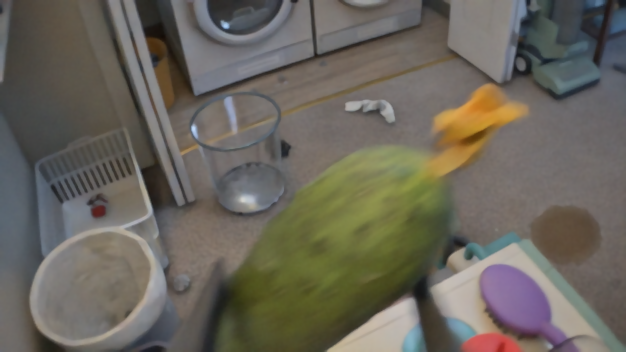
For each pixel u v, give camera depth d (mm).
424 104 2176
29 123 1644
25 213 1479
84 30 1548
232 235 1734
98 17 1529
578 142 1961
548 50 2159
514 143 1976
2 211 1258
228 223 1773
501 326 550
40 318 1067
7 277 1117
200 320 146
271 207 1814
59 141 1750
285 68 2430
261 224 1762
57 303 1215
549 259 1580
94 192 1849
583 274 1526
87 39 1573
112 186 1874
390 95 2232
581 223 1669
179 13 1998
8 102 1554
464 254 1278
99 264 1313
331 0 2297
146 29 2692
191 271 1636
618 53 2435
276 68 2435
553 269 605
